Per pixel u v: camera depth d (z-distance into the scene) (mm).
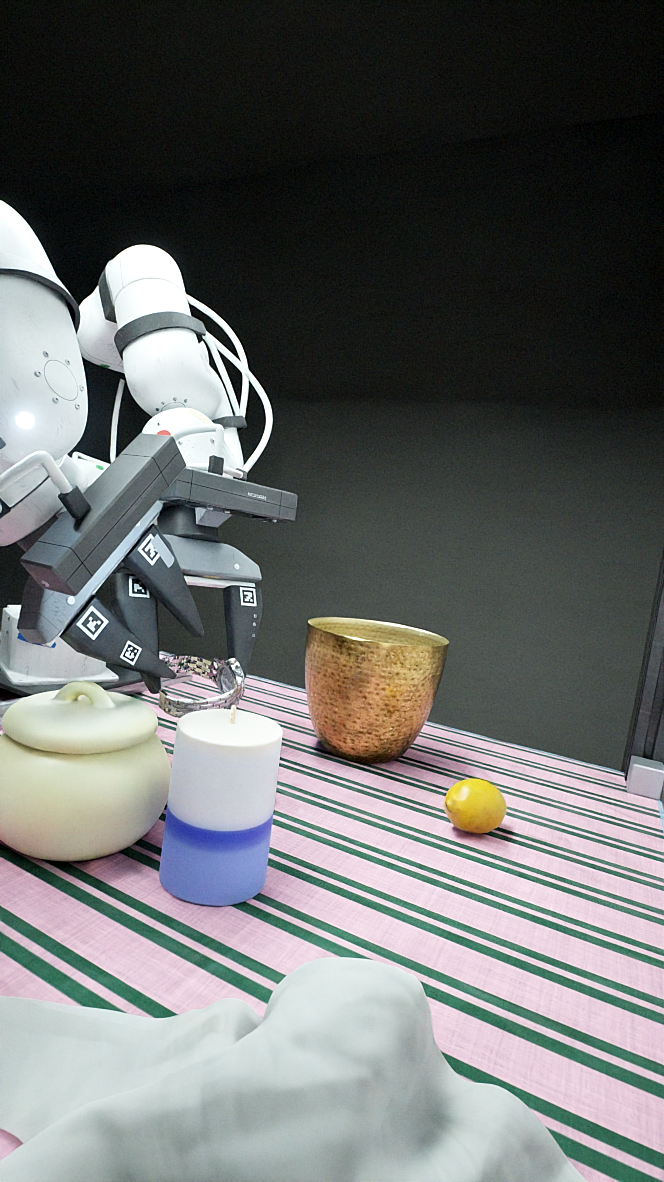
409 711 643
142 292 592
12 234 339
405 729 651
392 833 517
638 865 514
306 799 562
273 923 374
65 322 362
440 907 416
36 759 391
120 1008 291
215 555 556
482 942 382
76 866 404
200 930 358
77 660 736
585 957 379
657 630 707
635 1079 286
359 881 435
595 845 543
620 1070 291
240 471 602
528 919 414
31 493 370
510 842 528
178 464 397
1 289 323
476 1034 305
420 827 535
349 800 572
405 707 638
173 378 569
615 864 511
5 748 403
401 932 382
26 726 395
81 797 385
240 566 573
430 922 397
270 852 459
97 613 434
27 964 310
